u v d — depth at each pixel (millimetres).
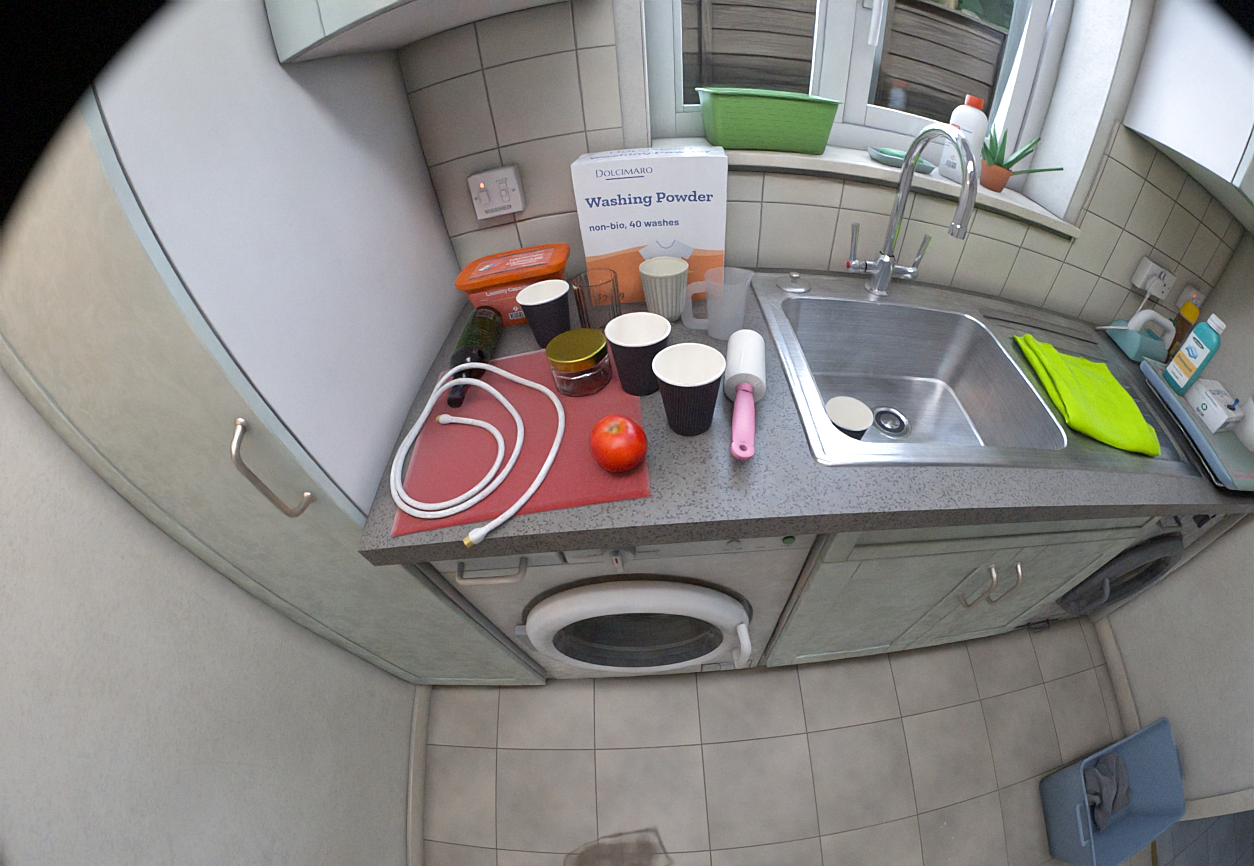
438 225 574
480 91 394
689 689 1266
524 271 568
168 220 115
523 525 460
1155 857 818
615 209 531
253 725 549
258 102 136
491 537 453
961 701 1213
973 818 1030
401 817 961
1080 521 592
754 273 733
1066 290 717
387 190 408
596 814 1088
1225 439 519
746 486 481
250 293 238
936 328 737
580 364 507
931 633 1039
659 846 1046
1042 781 1039
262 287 251
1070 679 1214
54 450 159
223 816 411
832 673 1279
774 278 727
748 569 712
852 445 509
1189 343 497
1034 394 594
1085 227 559
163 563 387
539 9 289
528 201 592
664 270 610
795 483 483
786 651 1026
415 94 363
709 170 481
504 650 913
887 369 828
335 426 404
